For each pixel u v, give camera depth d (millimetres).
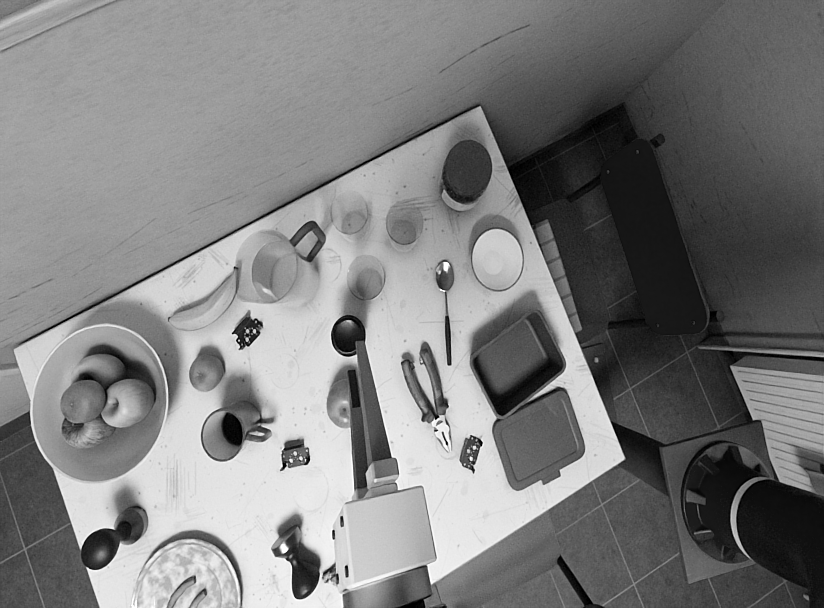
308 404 794
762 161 1190
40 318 736
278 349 799
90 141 431
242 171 642
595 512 1547
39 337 771
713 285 1535
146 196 569
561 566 1055
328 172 812
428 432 805
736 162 1267
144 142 473
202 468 772
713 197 1393
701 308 811
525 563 1076
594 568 1529
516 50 748
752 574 1567
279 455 783
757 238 1294
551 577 1516
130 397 686
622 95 1511
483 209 849
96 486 757
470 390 817
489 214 849
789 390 1258
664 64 1383
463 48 648
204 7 362
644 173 858
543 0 639
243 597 758
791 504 622
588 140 1668
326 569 772
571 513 1540
